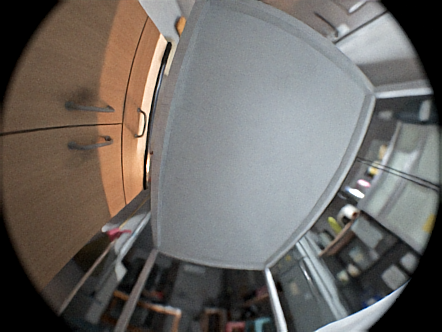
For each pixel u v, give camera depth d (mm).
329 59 289
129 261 2620
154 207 478
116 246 703
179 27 617
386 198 376
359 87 309
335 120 374
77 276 293
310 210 537
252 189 484
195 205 517
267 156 434
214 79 346
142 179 526
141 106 368
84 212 208
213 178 467
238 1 213
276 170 454
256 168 451
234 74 339
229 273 3092
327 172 457
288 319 732
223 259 693
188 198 504
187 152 432
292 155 431
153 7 364
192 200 507
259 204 513
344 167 411
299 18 399
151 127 469
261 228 572
